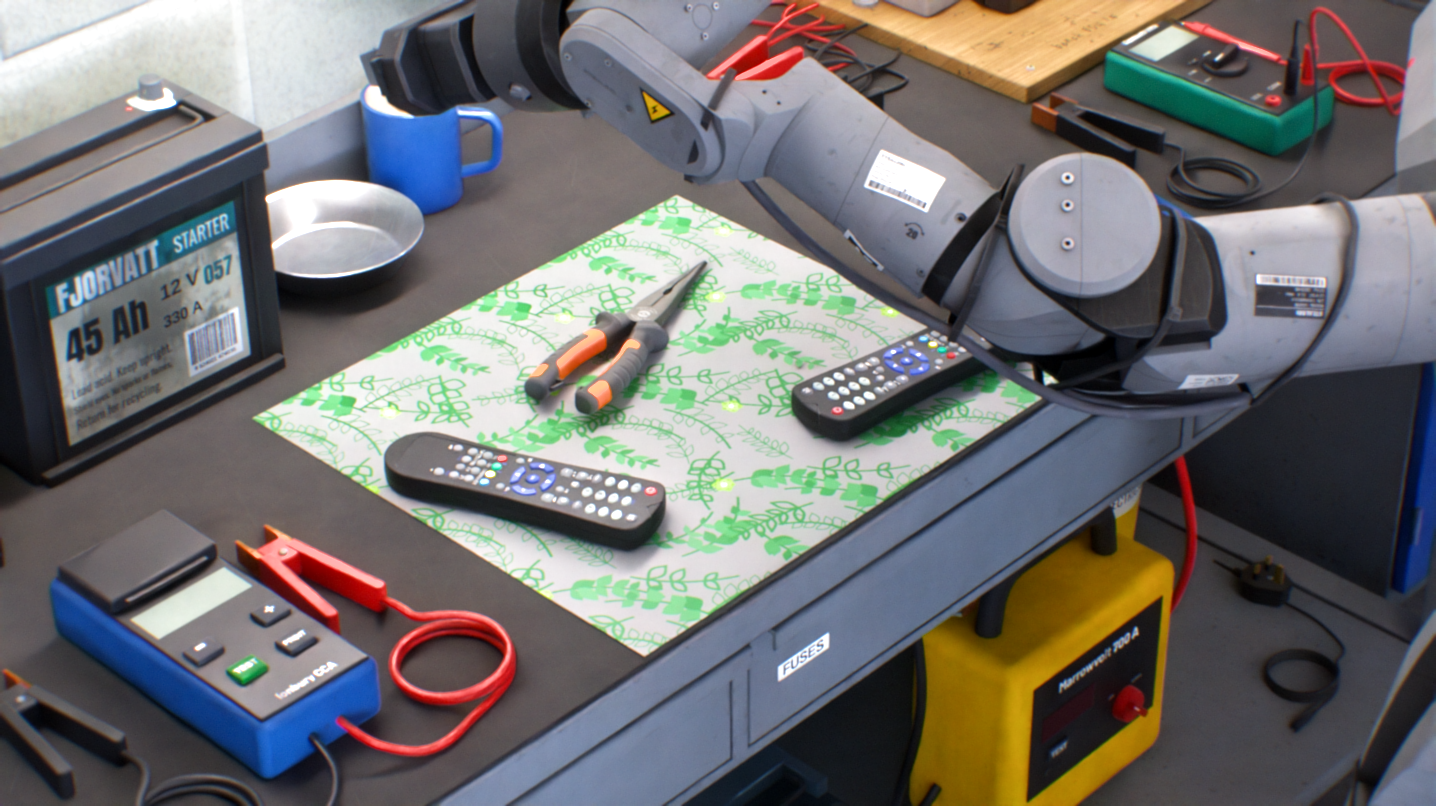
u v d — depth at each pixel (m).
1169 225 1.555
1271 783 3.018
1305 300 1.557
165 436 2.243
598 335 2.312
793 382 2.293
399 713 1.974
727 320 2.367
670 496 2.171
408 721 1.967
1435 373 1.862
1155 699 3.015
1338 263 1.561
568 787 2.014
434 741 1.950
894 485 2.180
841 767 3.044
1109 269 1.537
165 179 2.159
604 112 1.632
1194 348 1.562
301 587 2.052
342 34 2.491
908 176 1.580
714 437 2.233
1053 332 1.593
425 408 2.268
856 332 2.351
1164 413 1.608
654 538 2.129
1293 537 3.509
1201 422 2.532
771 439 2.230
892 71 2.706
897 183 1.579
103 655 2.004
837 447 2.220
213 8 2.378
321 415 2.262
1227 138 2.607
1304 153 2.583
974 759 2.873
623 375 2.266
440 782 1.917
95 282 2.151
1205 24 2.787
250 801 1.903
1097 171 1.552
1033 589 2.894
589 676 2.004
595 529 2.112
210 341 2.259
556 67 1.662
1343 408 3.371
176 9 2.351
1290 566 3.316
